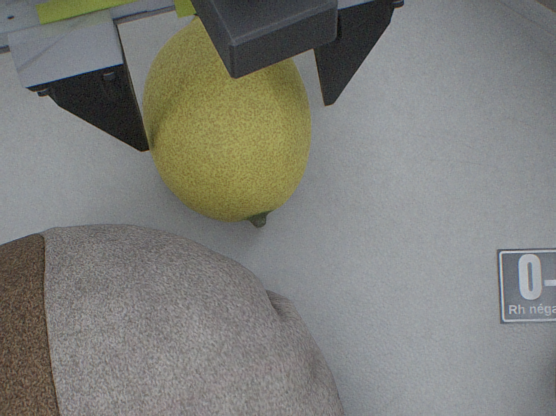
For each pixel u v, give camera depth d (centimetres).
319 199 73.3
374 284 72.8
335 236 73.1
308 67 74.2
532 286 72.7
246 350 58.7
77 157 73.6
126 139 67.5
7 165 73.6
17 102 74.0
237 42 53.6
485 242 73.0
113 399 56.4
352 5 62.5
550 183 73.4
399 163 73.5
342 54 65.4
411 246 73.0
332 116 73.8
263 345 59.3
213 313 59.0
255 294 60.8
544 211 73.2
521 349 72.3
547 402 72.0
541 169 73.5
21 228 73.2
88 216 73.2
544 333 72.4
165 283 59.2
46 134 73.8
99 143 73.7
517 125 73.8
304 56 74.2
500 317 72.5
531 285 72.7
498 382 72.1
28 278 59.4
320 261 72.9
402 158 73.6
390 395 72.1
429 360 72.3
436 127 73.8
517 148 73.6
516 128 73.7
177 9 60.2
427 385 72.1
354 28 64.1
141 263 59.8
